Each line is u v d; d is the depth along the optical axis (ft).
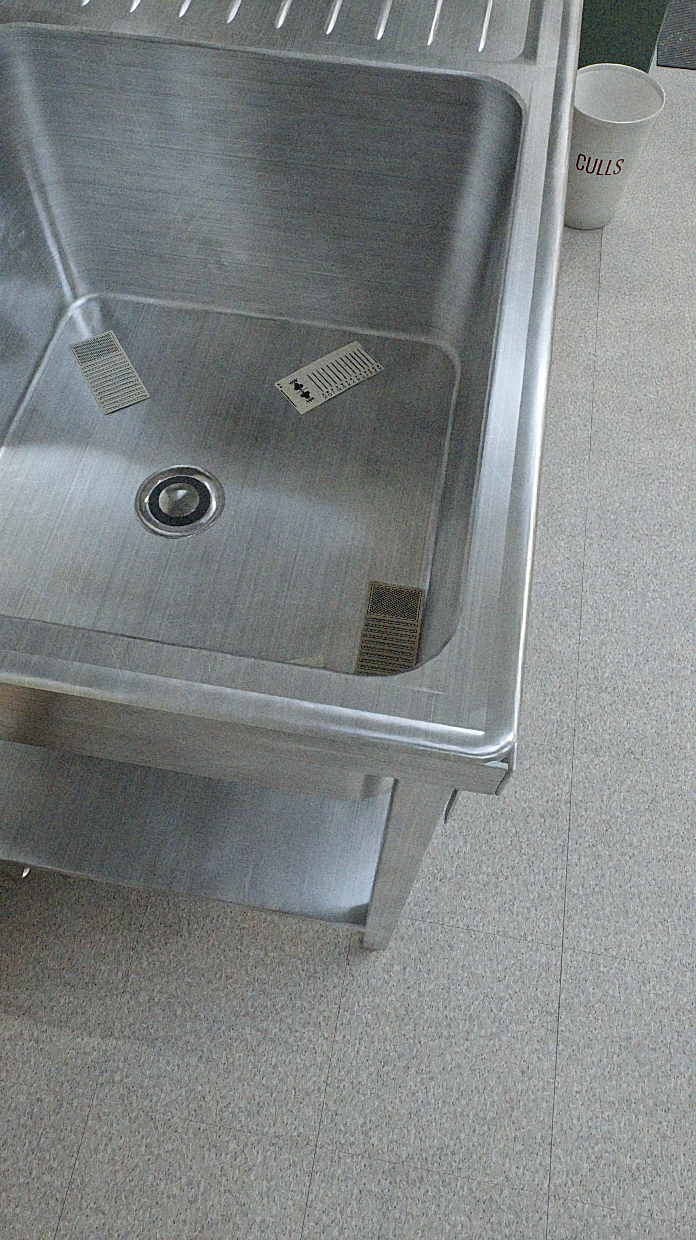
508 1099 3.763
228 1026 3.888
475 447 1.832
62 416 2.952
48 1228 3.527
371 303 3.054
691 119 7.142
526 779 4.448
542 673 4.734
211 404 2.985
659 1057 3.847
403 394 3.016
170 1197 3.581
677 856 4.270
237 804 3.705
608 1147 3.682
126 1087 3.769
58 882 4.179
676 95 7.299
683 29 7.750
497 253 2.291
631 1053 3.853
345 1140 3.684
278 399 2.999
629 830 4.328
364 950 4.047
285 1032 3.879
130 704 1.466
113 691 1.466
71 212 2.937
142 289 3.184
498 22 2.503
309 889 3.540
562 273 6.247
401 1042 3.864
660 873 4.229
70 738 2.235
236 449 2.893
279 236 2.886
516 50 2.436
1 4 2.520
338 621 2.587
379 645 2.539
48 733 2.229
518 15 2.522
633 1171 3.642
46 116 2.660
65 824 3.657
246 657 1.507
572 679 4.719
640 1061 3.839
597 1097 3.770
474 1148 3.675
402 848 2.178
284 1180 3.614
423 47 2.438
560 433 5.540
